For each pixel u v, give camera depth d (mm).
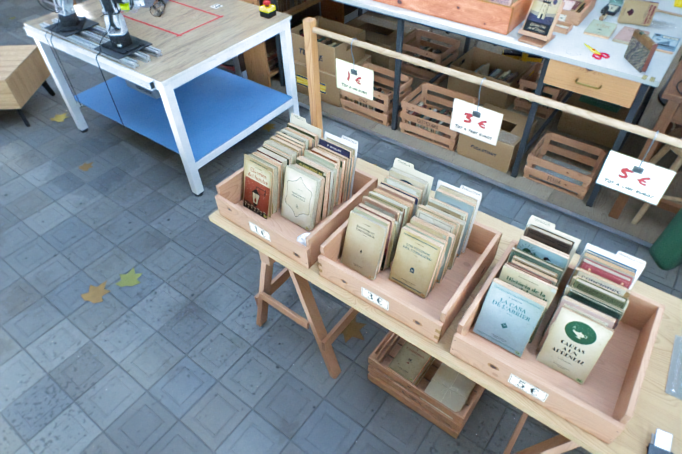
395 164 1477
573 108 1183
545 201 2702
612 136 2994
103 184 2861
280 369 1993
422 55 3574
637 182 1198
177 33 2614
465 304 1346
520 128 2863
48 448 1782
